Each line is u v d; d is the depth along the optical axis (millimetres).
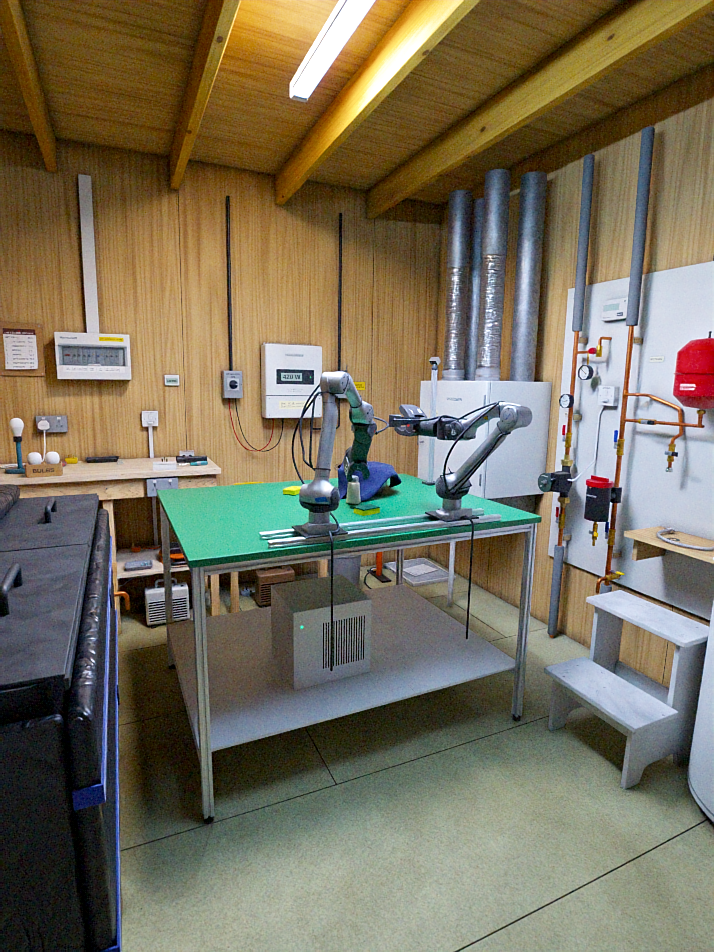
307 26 1781
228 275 3048
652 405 2221
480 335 2714
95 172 2724
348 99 2119
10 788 575
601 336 2437
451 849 1466
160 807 1595
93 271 2760
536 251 2628
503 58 1940
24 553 1025
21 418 2765
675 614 1861
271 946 1197
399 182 2958
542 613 2916
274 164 2950
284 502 2072
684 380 1889
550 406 2779
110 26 1781
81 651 741
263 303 3193
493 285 2639
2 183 2568
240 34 1826
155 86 2160
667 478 2177
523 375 2729
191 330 3048
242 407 3241
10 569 825
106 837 639
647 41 1561
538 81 1967
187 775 1732
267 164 2951
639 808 1614
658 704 1742
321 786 1696
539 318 2814
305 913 1277
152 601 2748
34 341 2723
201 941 1203
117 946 650
